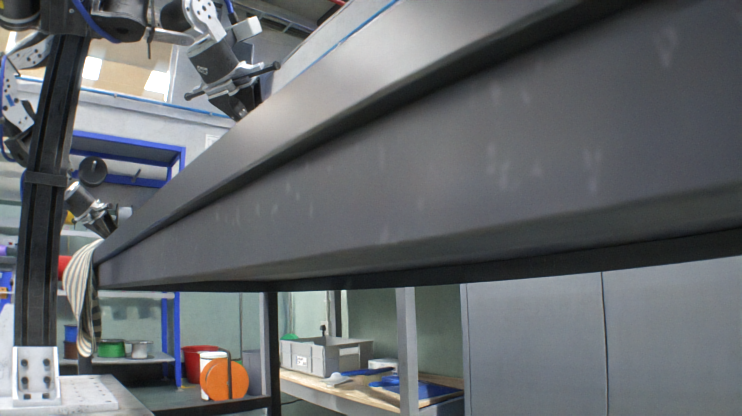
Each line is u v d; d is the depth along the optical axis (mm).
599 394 895
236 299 3321
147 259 382
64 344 2215
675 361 769
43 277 497
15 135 629
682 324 770
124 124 2966
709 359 713
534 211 94
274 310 1672
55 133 535
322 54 3038
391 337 2176
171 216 295
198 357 2747
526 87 98
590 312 946
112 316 2694
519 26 90
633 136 77
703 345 728
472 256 750
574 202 86
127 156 2894
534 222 94
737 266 694
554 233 110
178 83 3295
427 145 121
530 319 1075
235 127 208
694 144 68
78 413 440
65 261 2307
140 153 2854
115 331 2686
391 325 2185
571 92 88
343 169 151
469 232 108
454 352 1841
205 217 257
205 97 3435
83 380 586
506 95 102
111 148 2707
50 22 406
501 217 100
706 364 716
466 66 108
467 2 101
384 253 144
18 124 626
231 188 225
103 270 668
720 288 716
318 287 1403
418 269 1076
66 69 554
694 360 737
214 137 3432
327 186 157
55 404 429
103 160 2623
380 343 2238
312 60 3149
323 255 155
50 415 416
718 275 723
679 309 780
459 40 102
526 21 89
